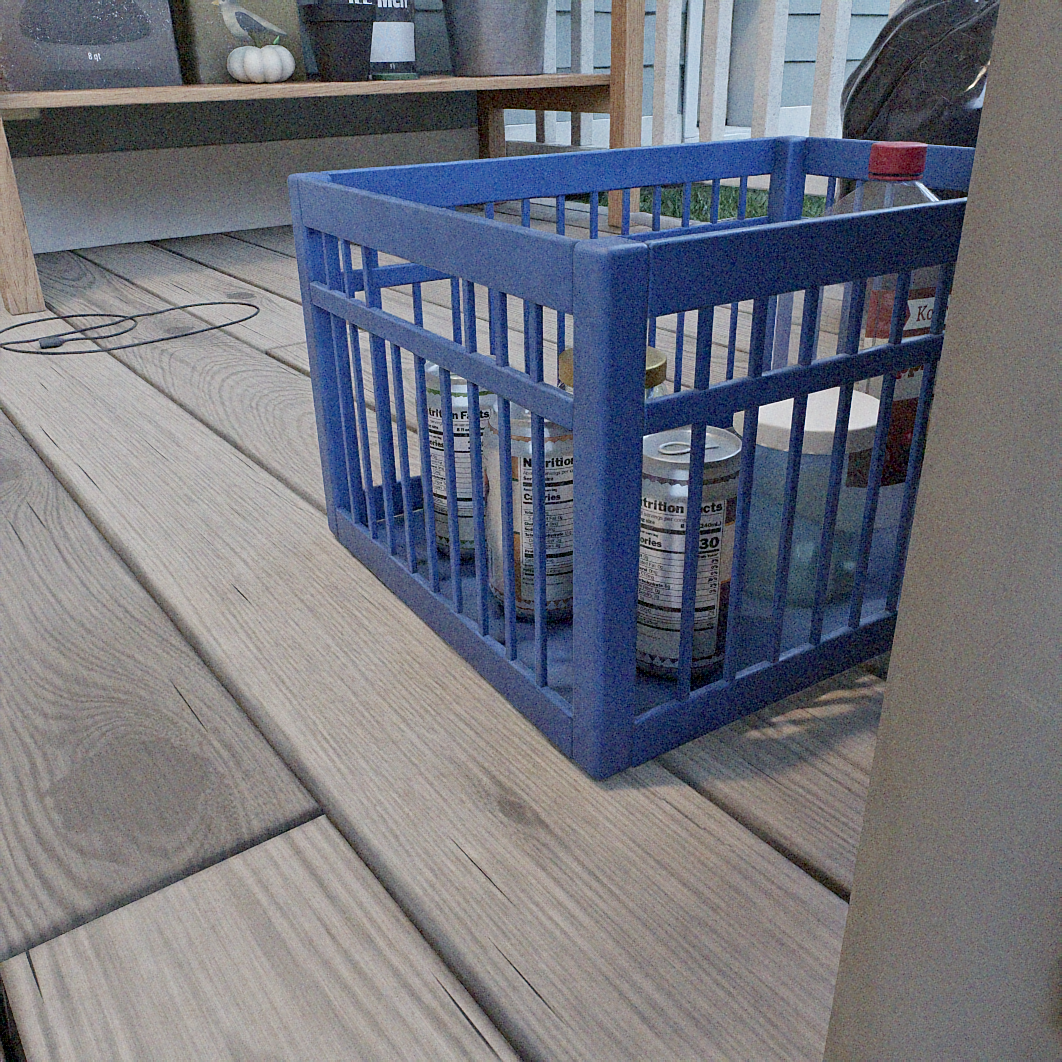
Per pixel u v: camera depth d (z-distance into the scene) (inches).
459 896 15.37
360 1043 13.13
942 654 4.27
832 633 19.89
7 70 54.70
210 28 62.87
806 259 15.48
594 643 16.22
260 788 17.74
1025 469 3.65
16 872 16.01
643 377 14.55
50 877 15.90
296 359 43.18
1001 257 3.64
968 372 3.90
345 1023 13.40
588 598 16.01
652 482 18.25
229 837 16.64
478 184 25.46
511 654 19.14
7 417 38.37
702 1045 12.99
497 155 85.51
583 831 16.61
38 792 17.76
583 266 13.86
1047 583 3.67
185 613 23.43
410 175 24.38
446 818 16.95
